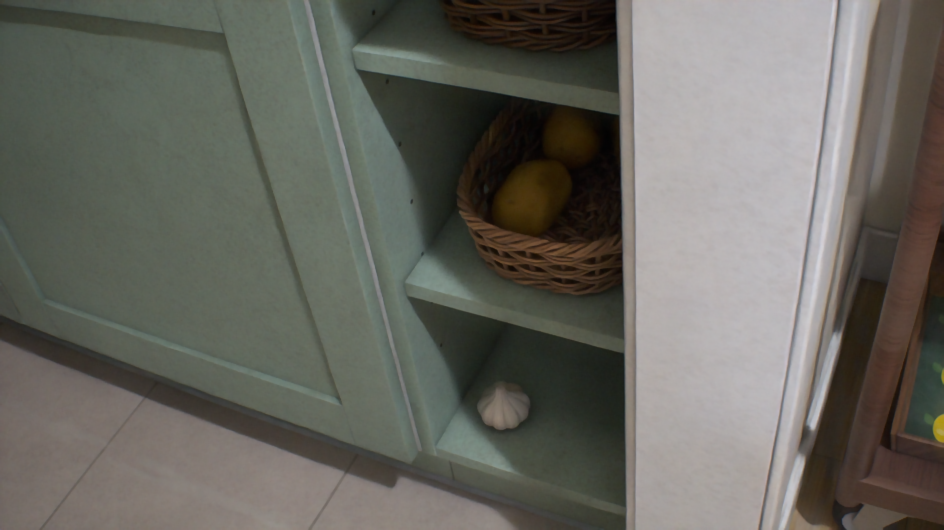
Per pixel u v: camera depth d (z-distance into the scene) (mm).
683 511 801
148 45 812
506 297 897
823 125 517
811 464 1184
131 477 1274
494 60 721
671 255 615
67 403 1377
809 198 541
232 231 944
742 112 522
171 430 1324
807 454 1093
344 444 1266
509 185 923
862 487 998
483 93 990
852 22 467
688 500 787
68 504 1251
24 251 1176
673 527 824
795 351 633
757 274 595
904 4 1103
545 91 702
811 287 591
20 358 1450
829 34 469
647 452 766
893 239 1320
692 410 708
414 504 1206
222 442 1302
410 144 876
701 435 723
